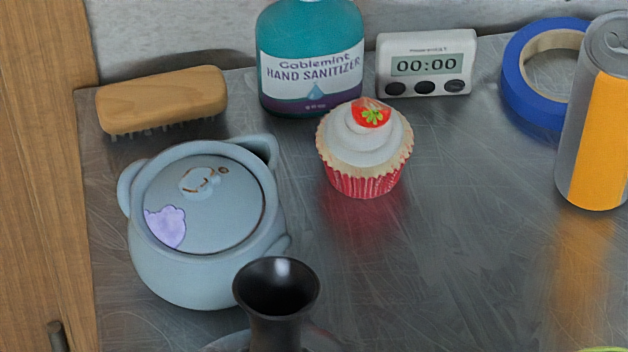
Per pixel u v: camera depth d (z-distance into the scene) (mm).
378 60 1134
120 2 1140
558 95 1174
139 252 1032
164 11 1156
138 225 1017
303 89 1128
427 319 1063
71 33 1139
